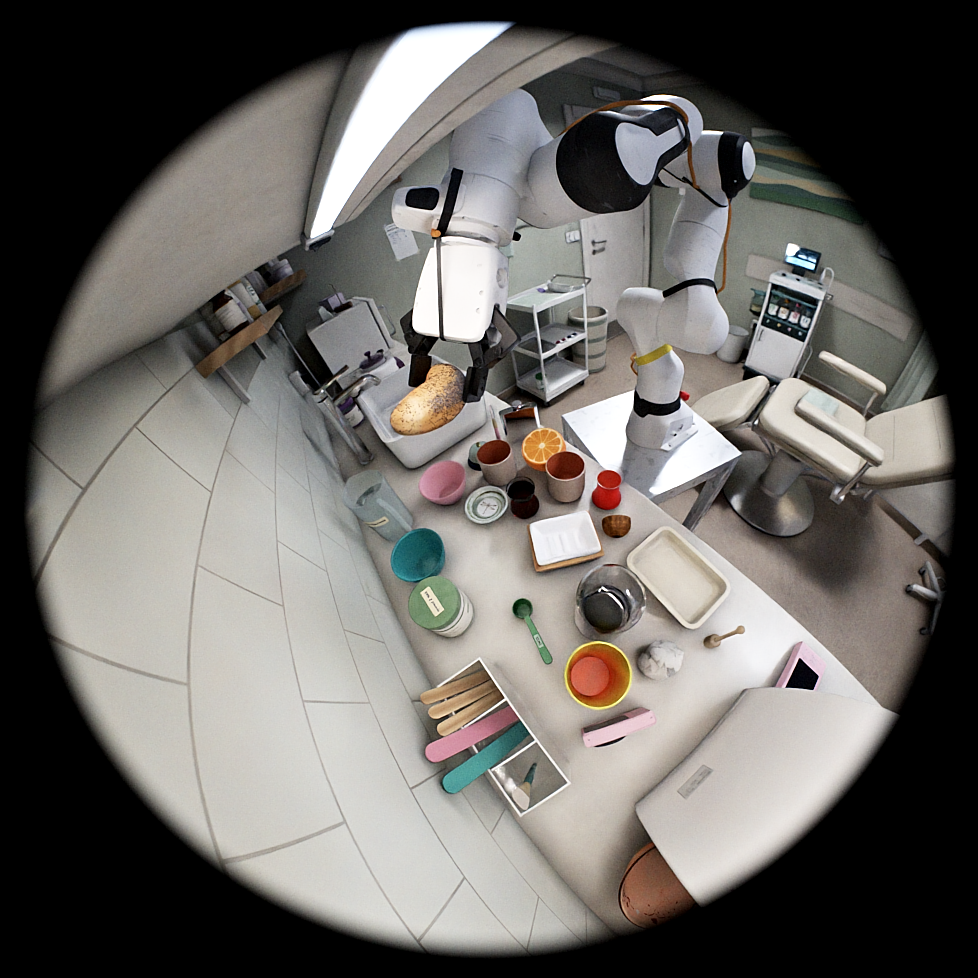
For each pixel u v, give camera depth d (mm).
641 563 464
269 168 60
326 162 69
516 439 725
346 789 140
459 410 305
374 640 367
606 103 1042
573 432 822
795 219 990
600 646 319
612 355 2496
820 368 1513
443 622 397
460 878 127
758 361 1688
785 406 927
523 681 399
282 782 105
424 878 109
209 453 245
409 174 1031
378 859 103
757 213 1199
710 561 429
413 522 652
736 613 363
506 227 218
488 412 842
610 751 304
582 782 286
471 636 464
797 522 1112
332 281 1211
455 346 1878
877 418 678
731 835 110
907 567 690
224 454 276
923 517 642
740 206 1266
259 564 239
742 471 1386
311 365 1417
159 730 65
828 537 1017
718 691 306
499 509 604
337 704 208
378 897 75
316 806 109
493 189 189
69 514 68
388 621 462
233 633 158
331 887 64
